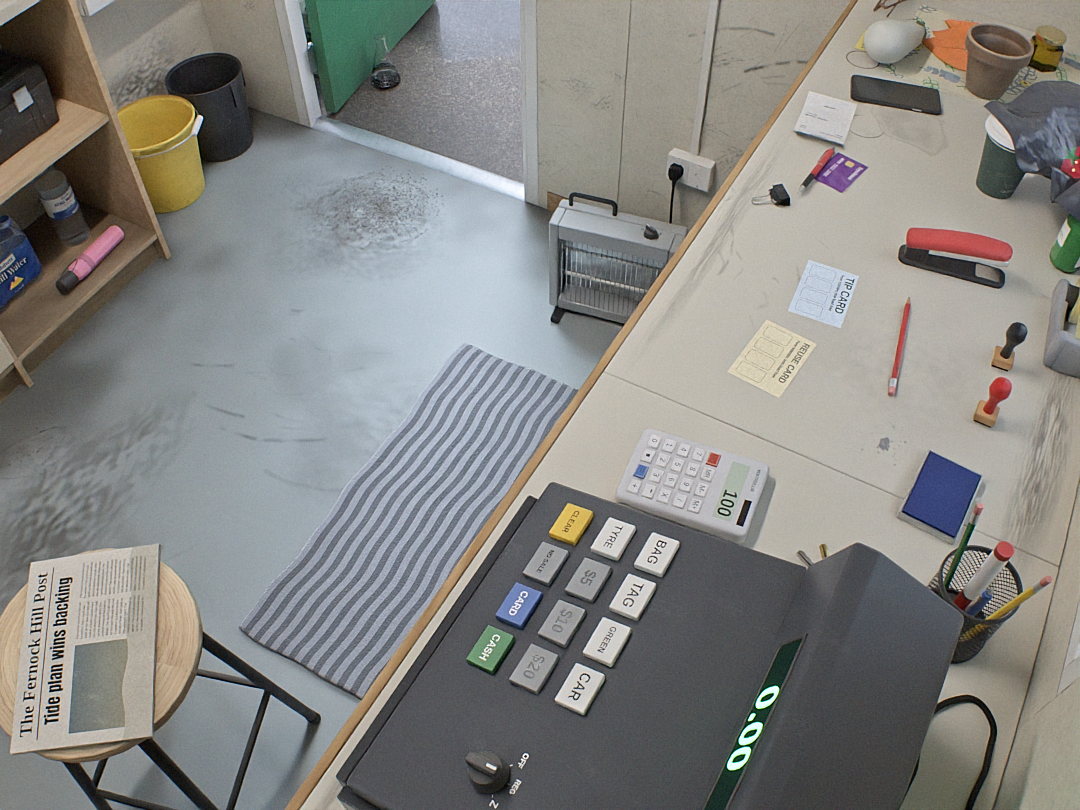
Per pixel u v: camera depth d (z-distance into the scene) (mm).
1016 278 1213
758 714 650
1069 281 1211
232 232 2644
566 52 2248
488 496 2085
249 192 2755
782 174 1342
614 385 1099
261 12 2672
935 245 1185
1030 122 1218
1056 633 857
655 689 711
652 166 2377
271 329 2407
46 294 2361
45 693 1156
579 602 777
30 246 2322
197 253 2592
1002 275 1205
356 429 2208
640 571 787
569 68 2279
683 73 2124
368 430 2206
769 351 1129
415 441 2178
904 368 1114
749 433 1057
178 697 1171
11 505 2072
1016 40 1443
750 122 2129
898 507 993
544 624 761
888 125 1424
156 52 2699
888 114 1443
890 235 1263
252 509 2071
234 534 2031
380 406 2250
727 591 759
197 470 2136
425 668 759
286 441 2187
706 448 1023
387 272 2533
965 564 949
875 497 1001
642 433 1043
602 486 1013
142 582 1258
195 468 2139
